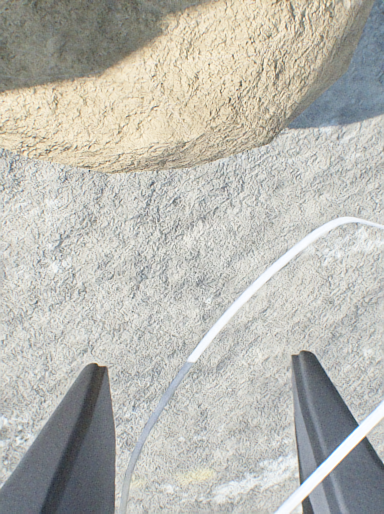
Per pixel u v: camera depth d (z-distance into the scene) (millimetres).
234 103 138
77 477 98
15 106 135
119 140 138
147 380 276
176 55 135
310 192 241
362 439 96
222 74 137
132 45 134
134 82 136
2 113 136
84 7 132
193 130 139
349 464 92
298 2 137
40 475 95
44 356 254
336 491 89
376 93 225
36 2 131
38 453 99
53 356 255
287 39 139
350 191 246
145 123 138
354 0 146
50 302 240
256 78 138
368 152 238
